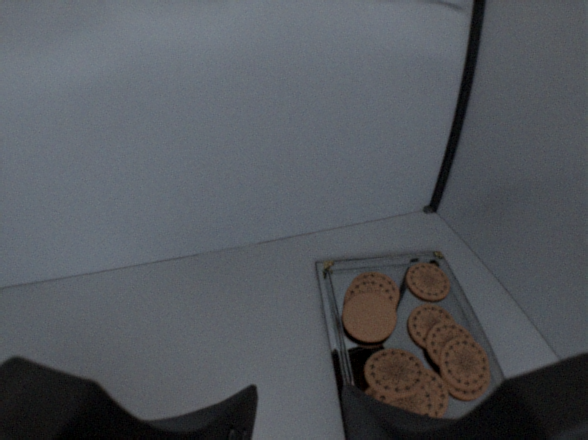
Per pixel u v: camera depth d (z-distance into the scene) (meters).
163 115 0.426
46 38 0.280
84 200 0.470
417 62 0.471
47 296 0.516
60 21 0.274
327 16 0.387
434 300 0.501
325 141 0.539
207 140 0.477
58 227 0.484
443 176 0.658
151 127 0.432
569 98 0.296
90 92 0.360
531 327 0.432
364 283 0.530
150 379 0.400
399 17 0.406
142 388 0.386
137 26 0.324
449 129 0.593
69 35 0.293
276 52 0.411
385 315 0.469
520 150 0.430
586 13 0.212
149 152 0.458
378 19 0.404
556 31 0.273
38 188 0.420
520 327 0.438
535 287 0.434
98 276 0.573
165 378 0.405
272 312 0.513
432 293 0.510
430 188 0.700
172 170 0.492
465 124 0.562
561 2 0.241
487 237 0.562
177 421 0.060
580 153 0.303
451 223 0.683
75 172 0.431
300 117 0.495
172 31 0.346
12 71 0.284
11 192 0.401
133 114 0.408
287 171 0.560
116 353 0.431
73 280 0.560
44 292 0.524
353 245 0.647
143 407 0.361
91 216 0.495
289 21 0.382
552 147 0.357
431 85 0.510
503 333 0.435
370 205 0.679
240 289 0.556
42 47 0.285
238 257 0.624
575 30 0.241
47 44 0.286
